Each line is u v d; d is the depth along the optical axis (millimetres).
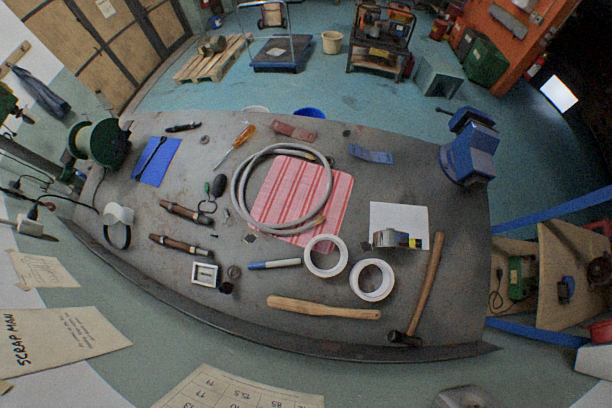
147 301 328
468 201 492
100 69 1298
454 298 399
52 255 210
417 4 3336
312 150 534
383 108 1744
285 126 584
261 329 367
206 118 612
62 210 589
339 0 3048
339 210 488
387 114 1716
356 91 1828
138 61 1853
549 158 1609
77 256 301
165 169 540
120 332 173
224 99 1833
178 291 414
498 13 1309
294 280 432
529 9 779
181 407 107
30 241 171
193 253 429
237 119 601
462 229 463
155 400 98
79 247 360
